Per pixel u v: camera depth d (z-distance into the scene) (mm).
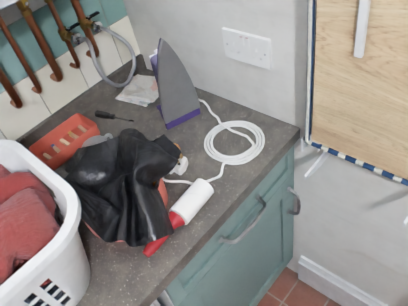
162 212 783
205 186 861
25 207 636
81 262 718
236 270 1129
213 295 1069
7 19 950
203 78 1175
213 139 1036
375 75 677
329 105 803
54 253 578
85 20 1037
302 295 1570
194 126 1089
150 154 788
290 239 1412
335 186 1074
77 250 688
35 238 612
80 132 1160
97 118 1200
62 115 1171
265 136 1009
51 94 1126
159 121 1134
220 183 921
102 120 1188
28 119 1100
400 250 1054
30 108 1091
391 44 617
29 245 606
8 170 806
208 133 1047
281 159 1034
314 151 1039
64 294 699
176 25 1093
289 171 1118
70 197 648
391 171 800
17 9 959
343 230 1189
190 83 1024
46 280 652
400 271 1118
